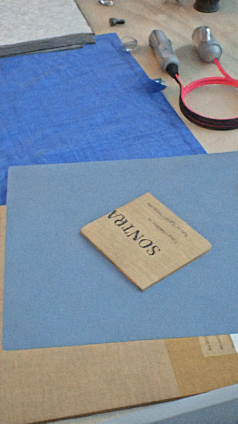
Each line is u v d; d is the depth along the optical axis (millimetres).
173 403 421
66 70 787
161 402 477
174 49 823
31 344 506
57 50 817
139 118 720
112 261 562
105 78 775
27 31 840
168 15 884
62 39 829
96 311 529
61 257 569
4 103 739
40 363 496
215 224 598
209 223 599
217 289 545
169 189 631
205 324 521
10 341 508
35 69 789
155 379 486
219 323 521
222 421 436
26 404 472
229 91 758
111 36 843
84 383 484
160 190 630
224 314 527
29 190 631
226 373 490
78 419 469
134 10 894
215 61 776
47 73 782
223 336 513
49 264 564
